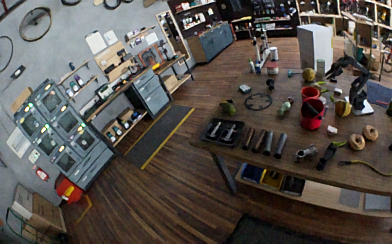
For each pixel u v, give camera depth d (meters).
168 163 2.017
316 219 0.871
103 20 2.230
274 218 1.063
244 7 4.178
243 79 1.195
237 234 1.083
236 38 5.299
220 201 1.388
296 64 2.644
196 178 1.693
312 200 0.849
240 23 4.741
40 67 1.566
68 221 1.716
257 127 0.784
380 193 0.254
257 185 1.147
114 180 2.129
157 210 1.533
